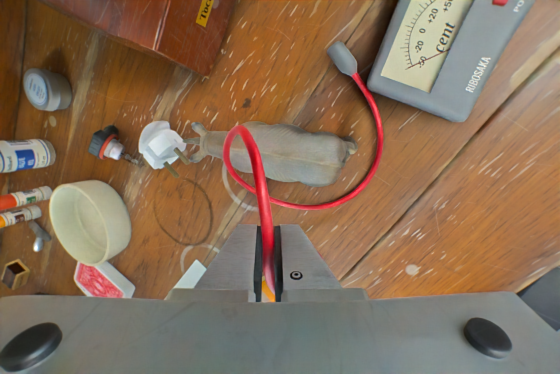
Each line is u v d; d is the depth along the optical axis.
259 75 0.217
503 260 0.195
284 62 0.209
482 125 0.180
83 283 0.352
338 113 0.207
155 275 0.320
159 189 0.281
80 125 0.296
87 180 0.301
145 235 0.306
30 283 0.435
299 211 0.238
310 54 0.201
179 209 0.279
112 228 0.281
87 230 0.336
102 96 0.275
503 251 0.194
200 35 0.187
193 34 0.180
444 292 0.216
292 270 0.079
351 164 0.214
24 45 0.290
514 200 0.183
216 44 0.209
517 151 0.174
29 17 0.278
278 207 0.243
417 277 0.220
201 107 0.241
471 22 0.145
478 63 0.149
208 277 0.075
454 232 0.202
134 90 0.259
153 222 0.297
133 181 0.291
